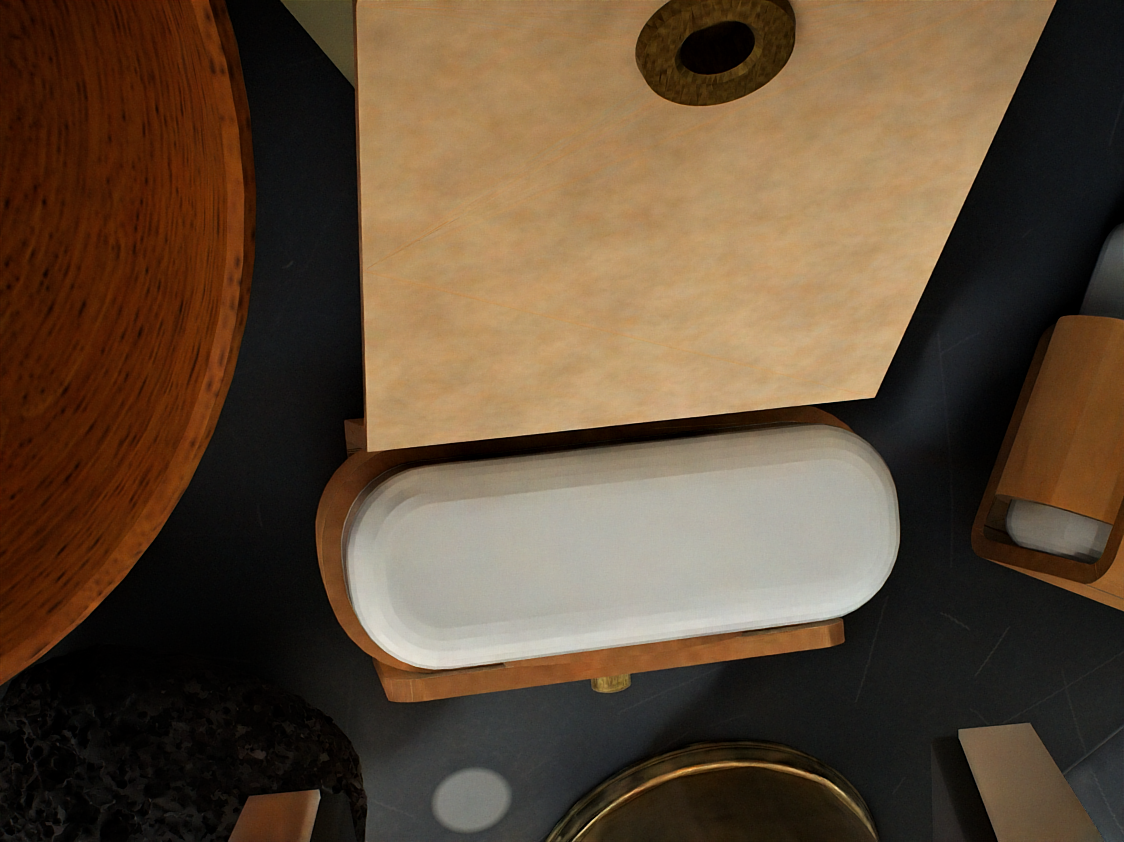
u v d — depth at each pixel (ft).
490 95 0.447
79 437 0.597
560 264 0.519
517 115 0.456
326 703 0.810
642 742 0.860
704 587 0.623
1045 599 0.870
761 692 0.861
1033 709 0.904
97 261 0.596
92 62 0.570
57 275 0.607
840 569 0.632
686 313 0.555
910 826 0.926
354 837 0.419
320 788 0.712
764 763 0.862
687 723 0.860
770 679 0.858
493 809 0.861
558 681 0.663
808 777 0.872
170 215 0.561
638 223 0.508
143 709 0.676
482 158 0.469
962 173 0.515
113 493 0.572
